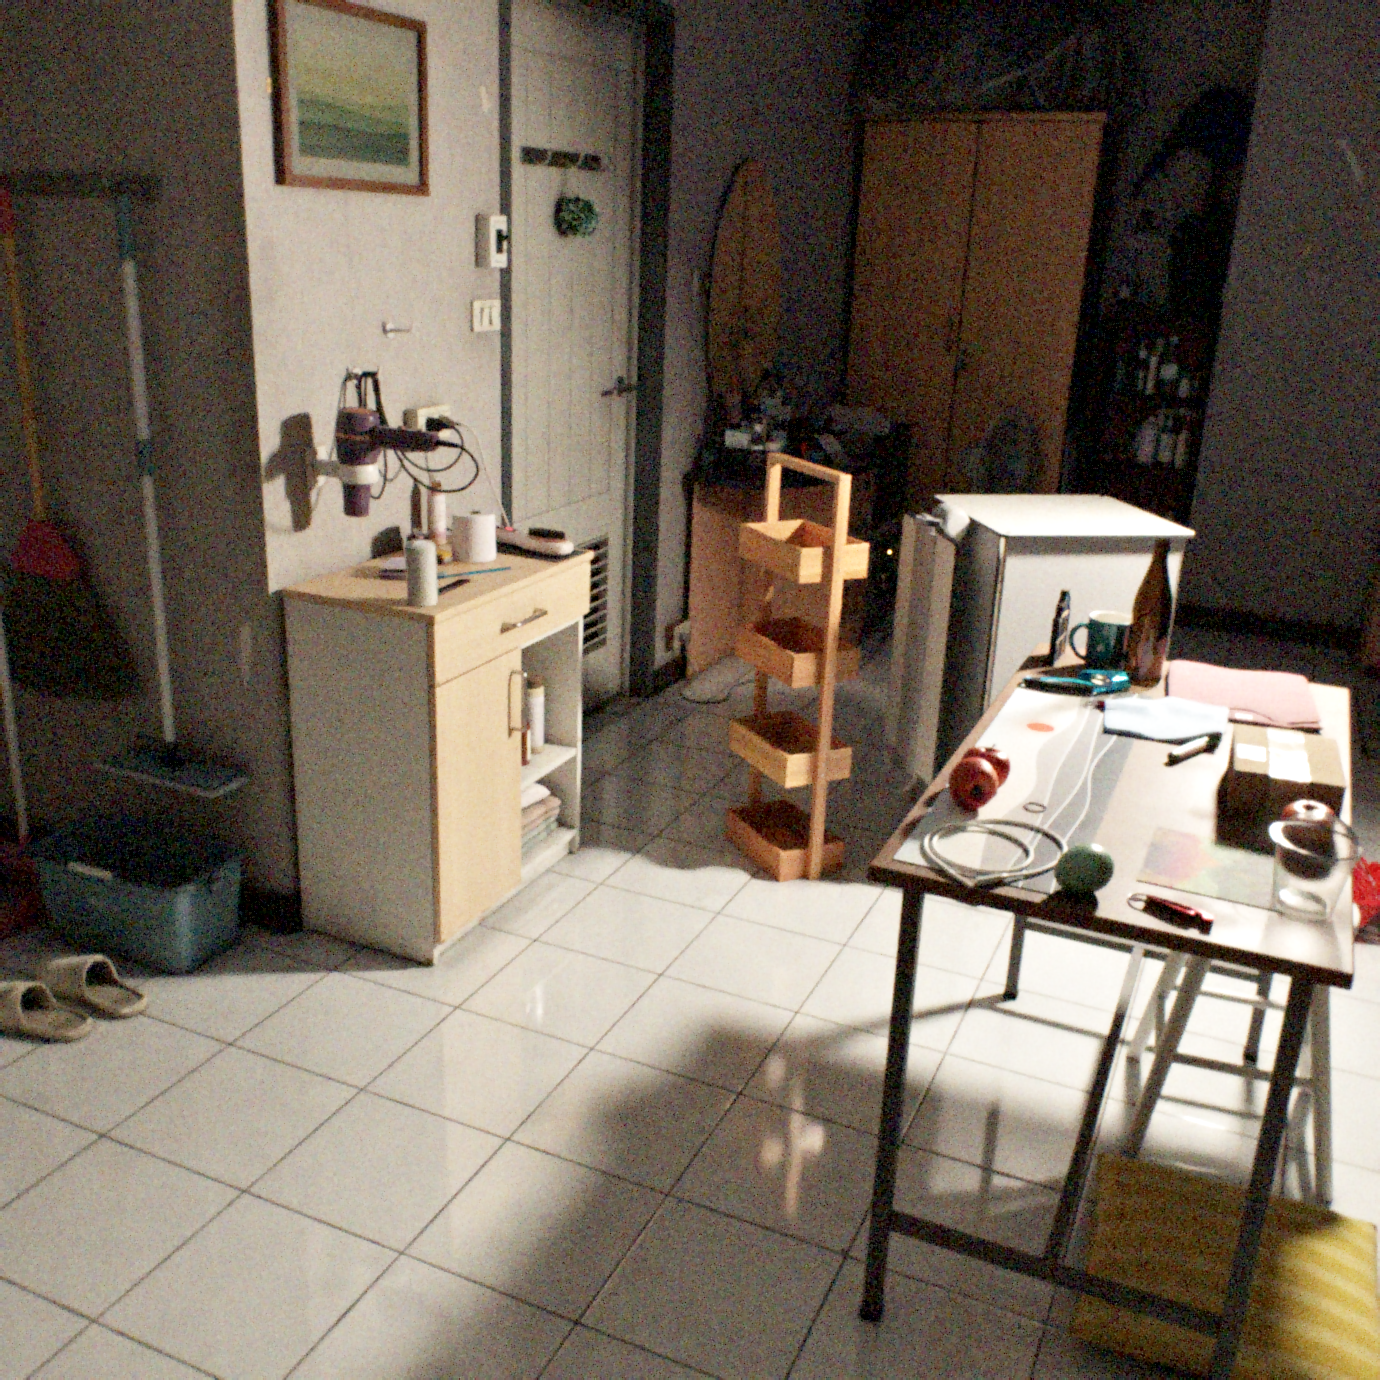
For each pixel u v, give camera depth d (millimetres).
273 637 2726
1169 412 5485
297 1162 2225
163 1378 1807
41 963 2679
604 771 3845
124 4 2451
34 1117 2308
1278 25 4849
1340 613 5297
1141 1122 2303
